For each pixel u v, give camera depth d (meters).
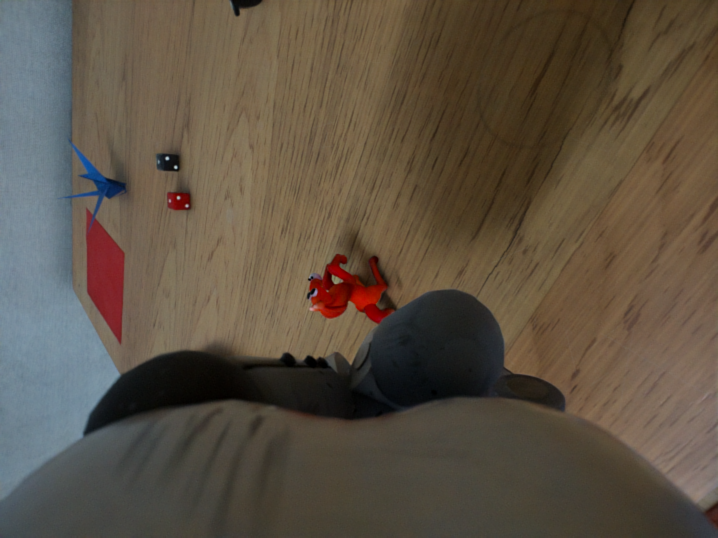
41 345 0.778
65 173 0.646
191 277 0.404
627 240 0.153
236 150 0.319
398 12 0.205
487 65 0.179
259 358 0.058
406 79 0.207
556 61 0.160
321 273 0.272
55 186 0.646
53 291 0.737
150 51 0.395
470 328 0.064
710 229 0.136
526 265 0.179
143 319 0.513
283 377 0.056
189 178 0.378
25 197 0.626
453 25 0.186
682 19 0.134
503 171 0.180
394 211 0.224
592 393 0.169
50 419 0.888
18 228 0.642
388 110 0.217
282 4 0.261
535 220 0.174
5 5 0.499
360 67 0.226
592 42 0.151
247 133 0.306
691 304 0.143
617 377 0.162
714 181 0.134
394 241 0.227
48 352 0.796
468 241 0.197
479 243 0.193
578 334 0.169
